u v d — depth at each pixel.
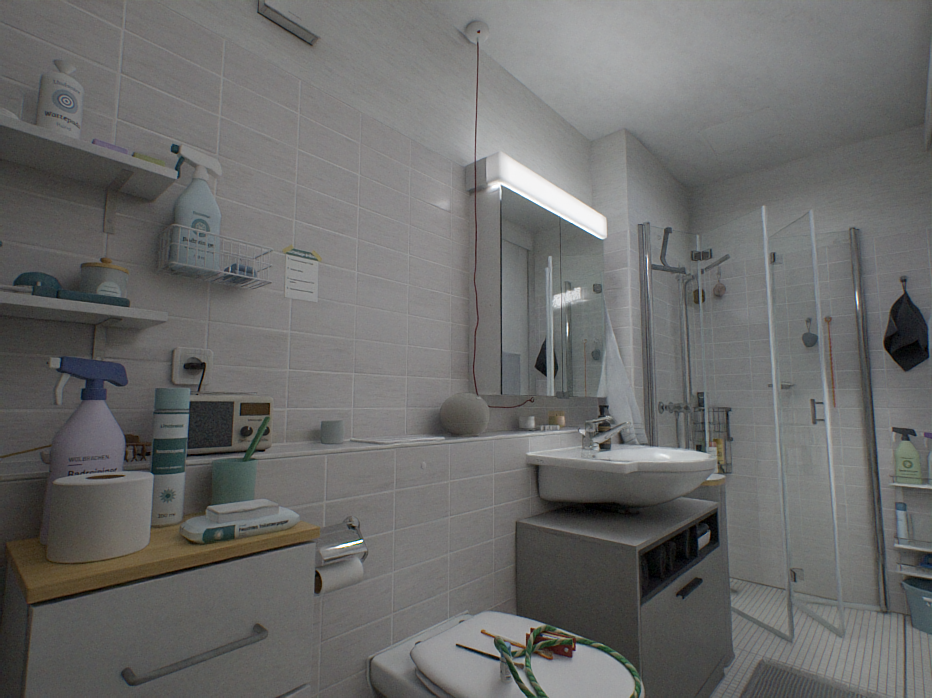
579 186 2.485
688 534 1.649
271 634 0.714
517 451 1.611
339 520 1.094
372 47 1.516
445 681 0.956
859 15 1.763
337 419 1.330
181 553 0.641
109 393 0.952
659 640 1.376
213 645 0.655
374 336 1.444
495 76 1.999
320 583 0.994
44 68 0.911
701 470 1.485
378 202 1.490
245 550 0.693
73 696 0.544
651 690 1.314
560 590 1.444
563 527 1.493
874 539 2.404
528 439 1.663
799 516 2.655
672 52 1.954
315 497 1.054
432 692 0.993
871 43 1.900
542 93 2.216
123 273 0.920
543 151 2.243
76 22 0.952
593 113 2.367
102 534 0.610
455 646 1.074
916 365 2.385
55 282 0.839
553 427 1.905
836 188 2.662
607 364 2.241
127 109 1.007
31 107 0.893
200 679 0.641
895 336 2.399
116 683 0.574
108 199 0.969
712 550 1.791
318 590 0.977
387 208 1.515
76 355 0.918
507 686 0.925
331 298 1.342
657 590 1.391
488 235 1.734
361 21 1.490
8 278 0.854
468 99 1.856
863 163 2.591
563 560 1.445
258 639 0.664
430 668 1.000
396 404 1.489
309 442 1.262
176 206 1.006
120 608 0.582
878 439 2.459
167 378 1.029
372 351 1.434
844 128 2.485
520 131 2.110
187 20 1.108
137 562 0.604
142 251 1.010
